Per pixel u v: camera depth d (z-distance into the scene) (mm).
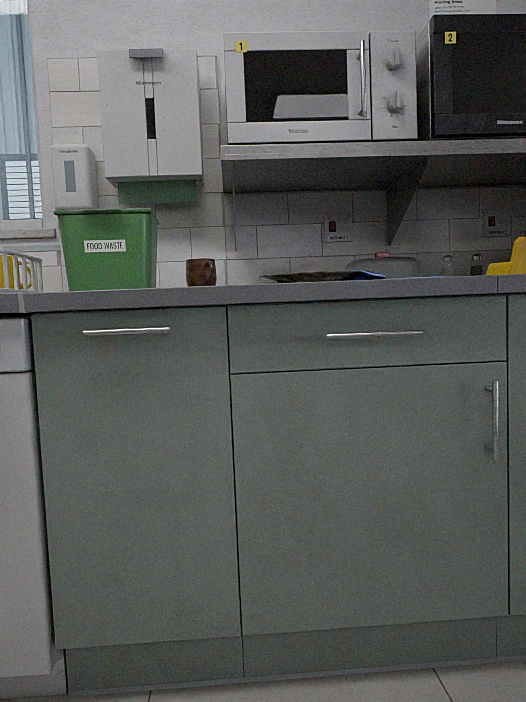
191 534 1179
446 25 1292
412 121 1334
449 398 1191
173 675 1268
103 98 1515
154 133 1655
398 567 1213
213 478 1173
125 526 1169
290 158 1287
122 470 1160
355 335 1124
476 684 1242
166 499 1170
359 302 1164
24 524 1142
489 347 1188
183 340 1147
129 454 1158
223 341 1152
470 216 1738
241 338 1154
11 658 1161
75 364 1137
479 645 1309
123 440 1155
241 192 1693
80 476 1155
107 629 1184
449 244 1742
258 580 1196
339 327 1165
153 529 1173
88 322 1133
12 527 1141
